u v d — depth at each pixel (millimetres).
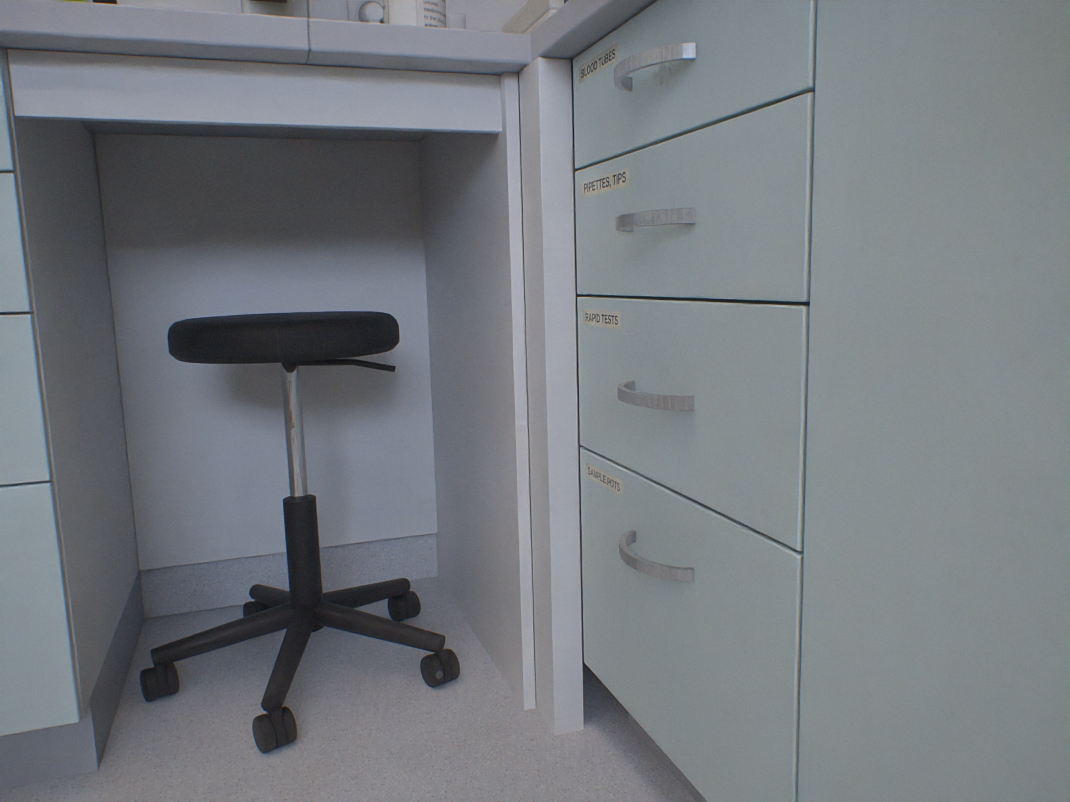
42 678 952
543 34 953
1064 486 416
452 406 1452
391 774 1025
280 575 1591
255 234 1476
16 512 920
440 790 990
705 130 709
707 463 748
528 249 1054
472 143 1201
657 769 1020
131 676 1300
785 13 596
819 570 607
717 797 776
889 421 528
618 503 943
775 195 623
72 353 1084
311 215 1503
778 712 670
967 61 452
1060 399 414
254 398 1514
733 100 666
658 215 746
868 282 537
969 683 482
